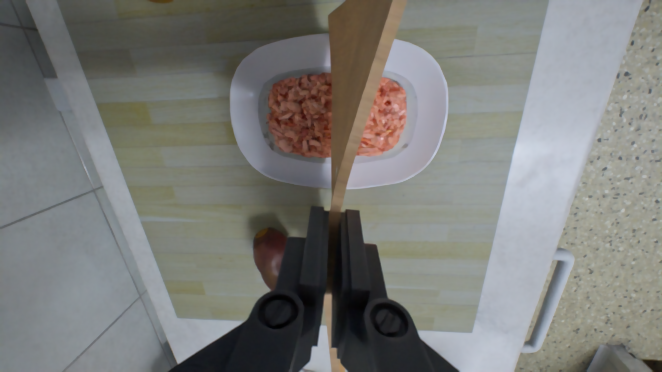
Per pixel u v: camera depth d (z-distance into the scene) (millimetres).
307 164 323
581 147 298
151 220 397
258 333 56
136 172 366
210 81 308
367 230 367
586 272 1338
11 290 357
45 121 396
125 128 342
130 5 285
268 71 284
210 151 343
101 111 336
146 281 451
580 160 304
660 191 1145
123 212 397
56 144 410
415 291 401
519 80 277
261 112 306
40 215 389
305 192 353
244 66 276
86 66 315
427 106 281
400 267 386
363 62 154
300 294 67
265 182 353
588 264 1318
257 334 55
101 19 293
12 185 358
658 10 906
